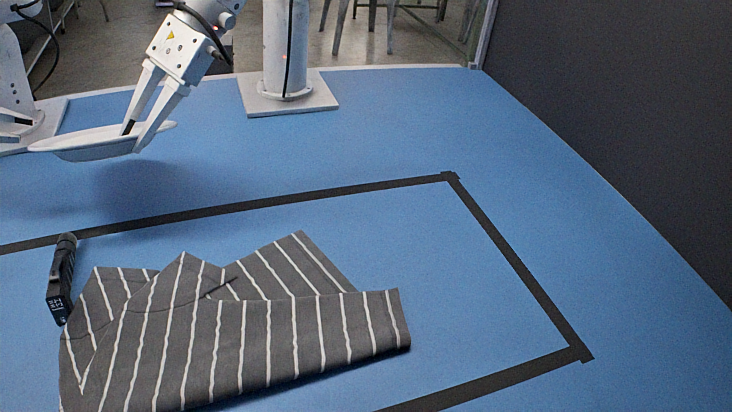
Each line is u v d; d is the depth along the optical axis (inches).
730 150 25.97
